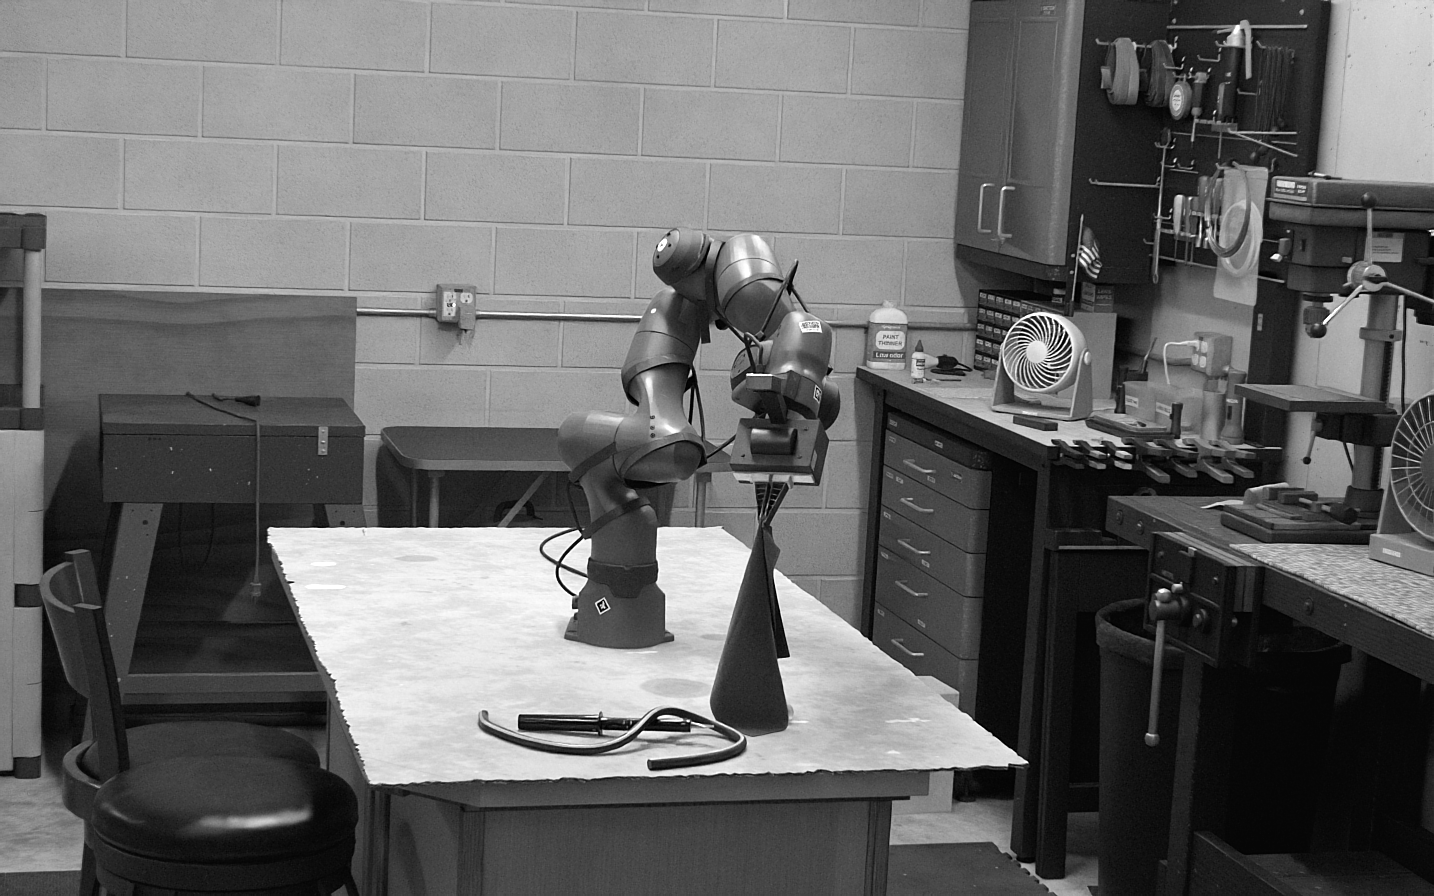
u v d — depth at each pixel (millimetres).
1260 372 6064
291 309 6849
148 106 6687
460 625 4271
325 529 5057
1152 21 6564
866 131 7209
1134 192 6632
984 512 6466
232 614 6928
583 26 6949
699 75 7056
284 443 6199
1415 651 4348
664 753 3545
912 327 7329
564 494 7160
